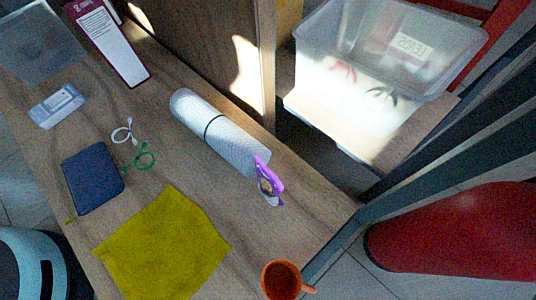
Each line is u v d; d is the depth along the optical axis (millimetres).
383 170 463
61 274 489
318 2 978
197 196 492
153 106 610
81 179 513
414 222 373
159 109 603
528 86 214
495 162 175
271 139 529
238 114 569
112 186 497
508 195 248
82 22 467
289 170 493
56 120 614
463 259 286
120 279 438
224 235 452
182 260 440
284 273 409
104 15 482
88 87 667
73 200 502
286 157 506
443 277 530
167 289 422
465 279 524
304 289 326
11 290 422
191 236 456
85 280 541
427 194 254
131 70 601
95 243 475
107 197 493
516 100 227
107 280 442
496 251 245
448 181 220
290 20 580
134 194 511
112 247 465
